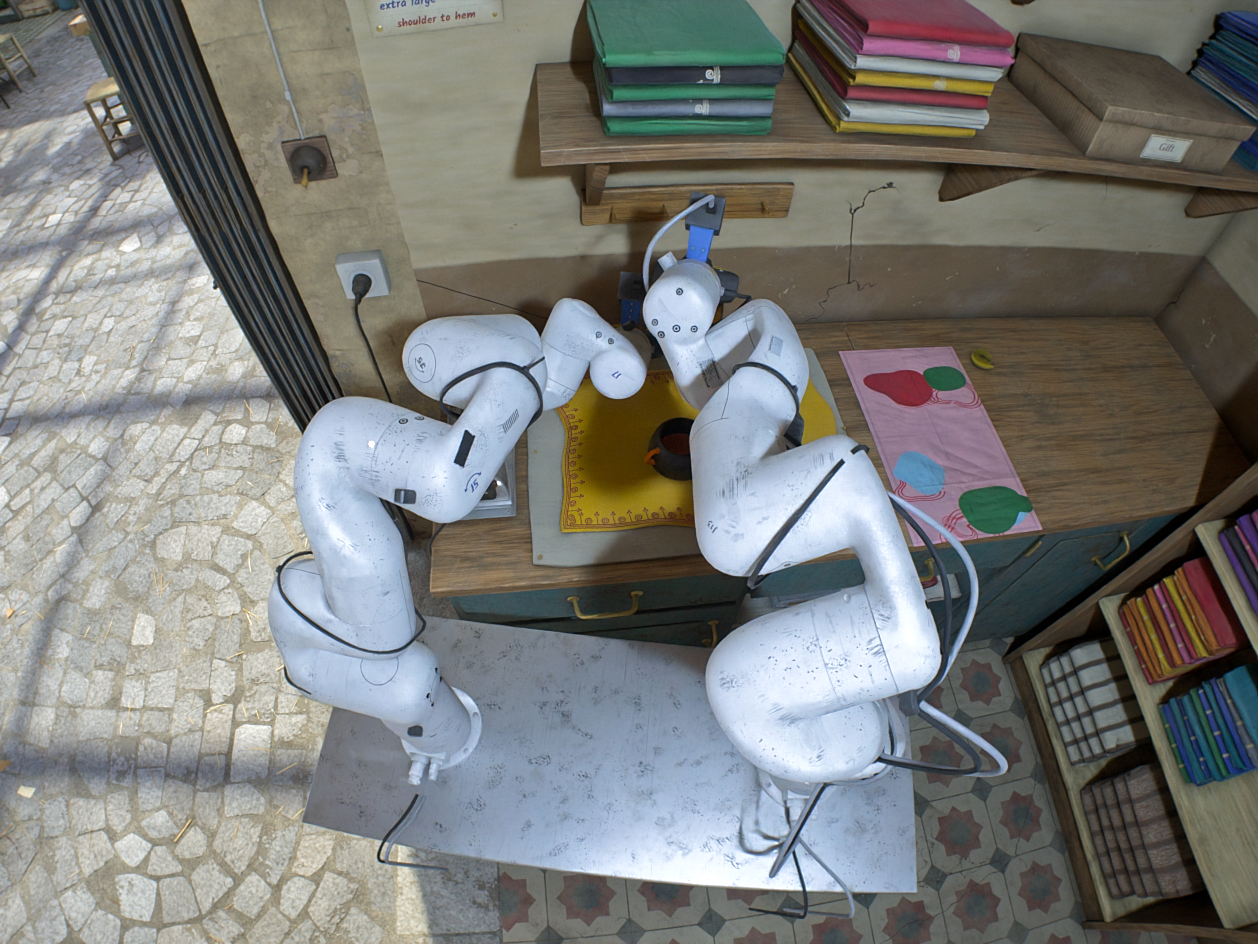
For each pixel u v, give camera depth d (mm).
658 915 1464
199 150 1010
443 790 906
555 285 1273
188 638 1849
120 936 1356
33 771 1577
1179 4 833
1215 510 1061
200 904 1425
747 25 748
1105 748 1394
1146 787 1267
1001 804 1584
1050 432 1253
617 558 1088
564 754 939
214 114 898
